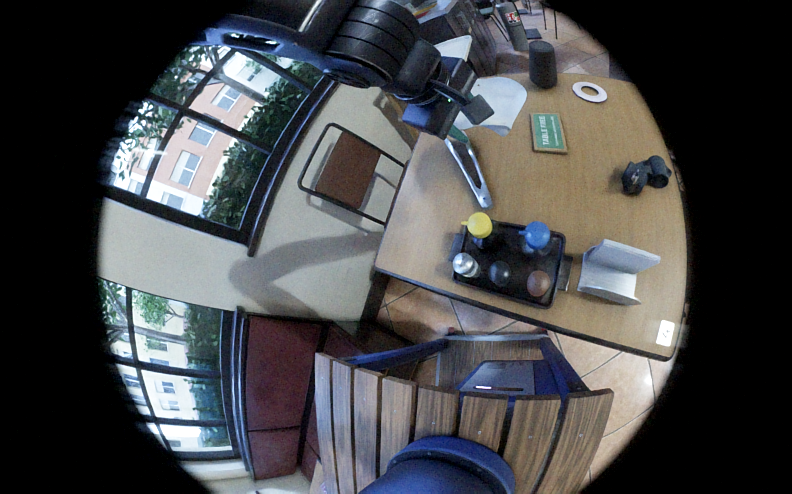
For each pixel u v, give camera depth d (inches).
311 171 33.21
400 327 49.79
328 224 38.96
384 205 49.43
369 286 51.63
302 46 2.69
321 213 37.17
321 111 30.40
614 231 7.83
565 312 9.43
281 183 29.55
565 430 4.39
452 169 17.58
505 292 12.29
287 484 29.08
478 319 38.50
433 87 5.81
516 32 32.59
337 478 11.13
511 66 43.34
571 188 10.38
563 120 10.81
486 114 5.26
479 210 15.08
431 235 17.42
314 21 2.10
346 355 35.40
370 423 10.93
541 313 10.50
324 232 38.68
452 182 17.28
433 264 16.63
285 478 31.28
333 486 10.83
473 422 7.37
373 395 11.47
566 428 4.41
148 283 13.73
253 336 27.86
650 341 4.35
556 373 9.98
